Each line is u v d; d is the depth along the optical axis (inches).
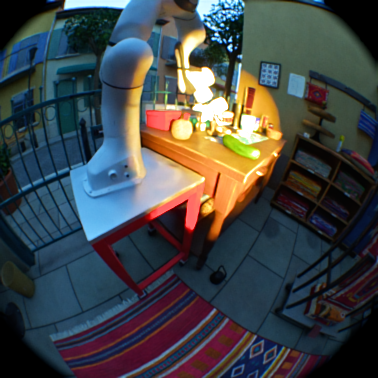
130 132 12.86
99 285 23.86
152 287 26.79
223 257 35.57
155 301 23.69
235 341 14.90
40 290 14.18
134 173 15.03
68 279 21.73
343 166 33.62
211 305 23.65
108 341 12.12
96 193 12.56
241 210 42.45
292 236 41.23
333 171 30.70
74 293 19.30
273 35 30.56
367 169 16.82
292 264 31.19
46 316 9.05
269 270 30.86
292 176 44.53
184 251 27.61
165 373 7.76
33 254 19.62
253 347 12.37
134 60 7.02
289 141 53.49
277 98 49.16
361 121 17.65
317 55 21.09
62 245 29.49
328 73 22.34
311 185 39.09
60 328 8.86
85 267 26.68
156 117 24.94
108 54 6.44
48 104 14.43
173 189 15.06
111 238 10.22
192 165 20.34
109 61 6.66
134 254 33.88
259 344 12.67
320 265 27.75
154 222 34.73
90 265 27.69
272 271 30.42
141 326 17.74
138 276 28.65
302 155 38.69
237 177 13.33
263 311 20.61
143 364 9.16
